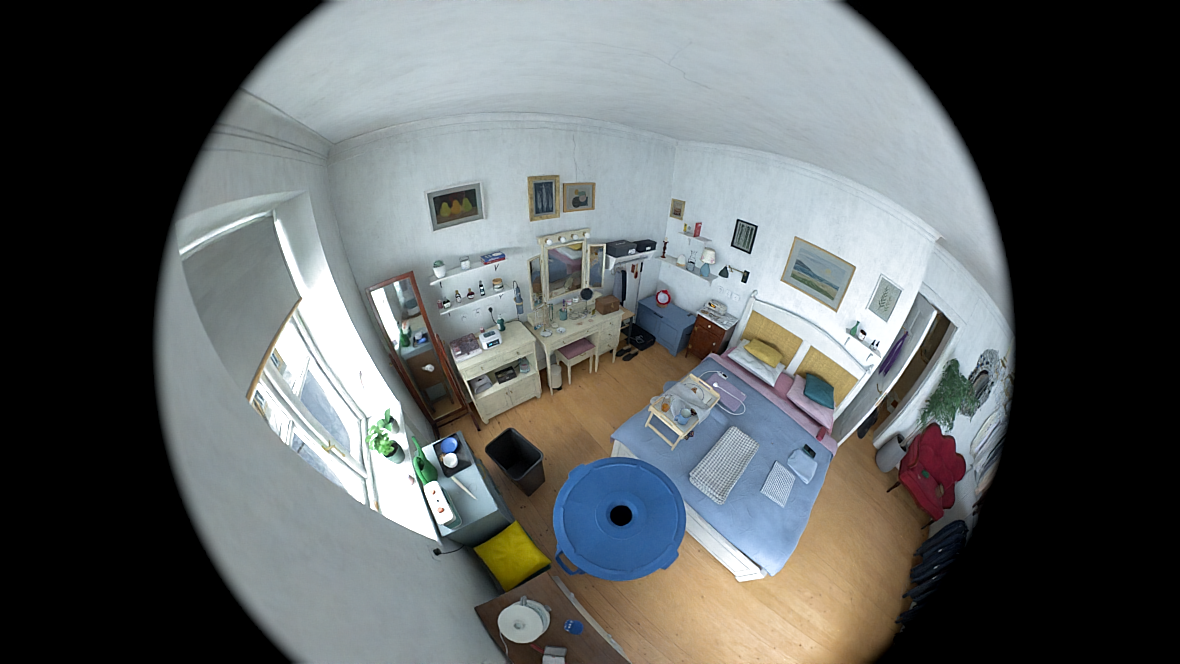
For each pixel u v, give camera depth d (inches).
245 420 7.25
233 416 5.80
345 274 46.19
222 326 8.27
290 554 5.40
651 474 50.37
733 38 9.99
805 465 56.41
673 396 67.43
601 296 114.68
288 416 23.17
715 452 63.87
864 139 15.05
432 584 23.53
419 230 60.22
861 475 63.61
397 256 59.75
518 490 76.73
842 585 29.94
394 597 13.95
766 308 94.12
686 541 62.08
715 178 90.46
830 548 44.96
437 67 17.50
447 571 31.29
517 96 39.15
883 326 51.55
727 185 87.68
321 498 13.93
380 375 55.75
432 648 11.08
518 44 16.50
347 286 46.45
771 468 58.20
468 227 69.35
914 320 40.48
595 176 84.94
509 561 44.54
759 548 41.68
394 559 19.90
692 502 56.21
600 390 113.63
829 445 59.58
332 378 44.15
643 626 41.37
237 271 11.14
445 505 40.42
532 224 82.15
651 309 133.33
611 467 51.99
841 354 69.12
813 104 15.93
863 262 52.61
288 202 21.64
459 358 77.04
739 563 46.57
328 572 8.17
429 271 68.78
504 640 22.60
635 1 7.82
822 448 60.12
